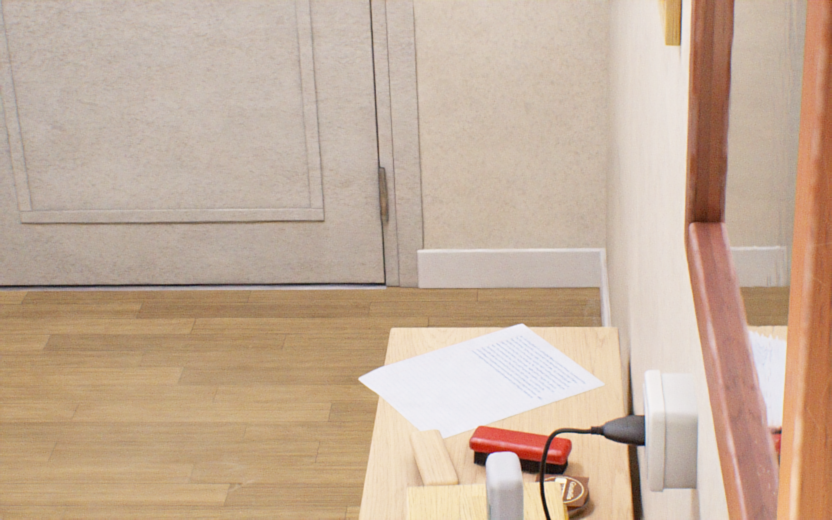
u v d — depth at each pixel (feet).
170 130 12.029
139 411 11.016
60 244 12.470
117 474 10.368
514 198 12.069
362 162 12.032
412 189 12.072
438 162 11.992
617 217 9.941
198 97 11.909
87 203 12.315
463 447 7.629
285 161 12.069
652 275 6.495
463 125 11.862
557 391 8.024
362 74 11.754
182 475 10.327
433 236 12.238
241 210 12.233
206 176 12.160
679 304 5.121
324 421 10.810
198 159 12.108
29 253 12.519
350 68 11.741
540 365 8.247
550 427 7.748
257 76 11.813
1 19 11.745
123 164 12.165
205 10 11.636
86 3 11.674
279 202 12.207
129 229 12.380
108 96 11.952
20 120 12.075
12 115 12.042
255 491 10.140
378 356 11.525
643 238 7.119
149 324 12.071
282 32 11.665
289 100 11.872
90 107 11.997
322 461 10.399
